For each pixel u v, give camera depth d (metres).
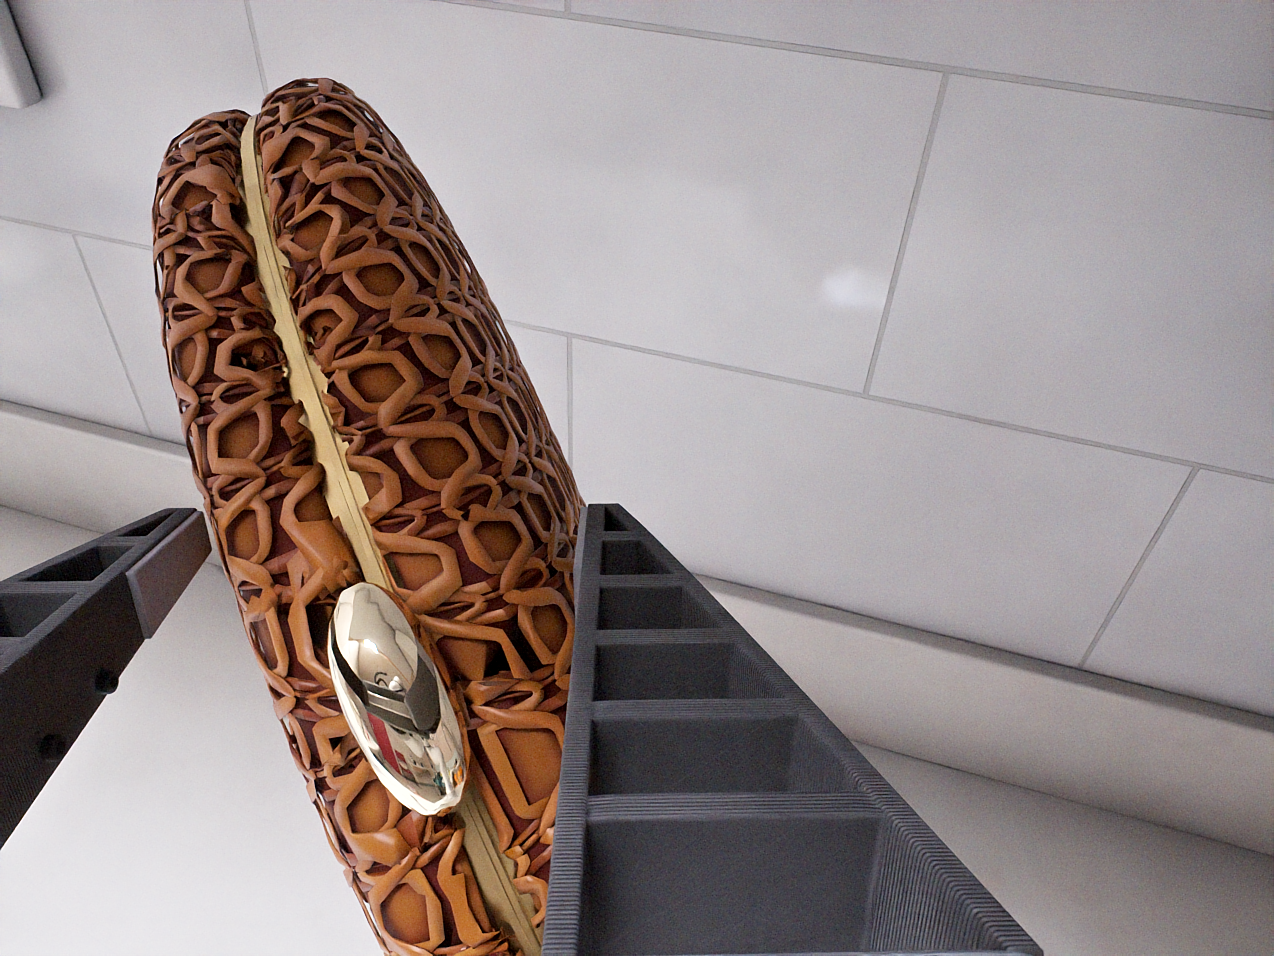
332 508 0.120
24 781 0.092
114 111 0.311
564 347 0.319
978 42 0.225
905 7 0.224
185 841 0.353
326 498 0.121
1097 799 0.377
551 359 0.324
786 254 0.274
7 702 0.090
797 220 0.266
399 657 0.106
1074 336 0.264
